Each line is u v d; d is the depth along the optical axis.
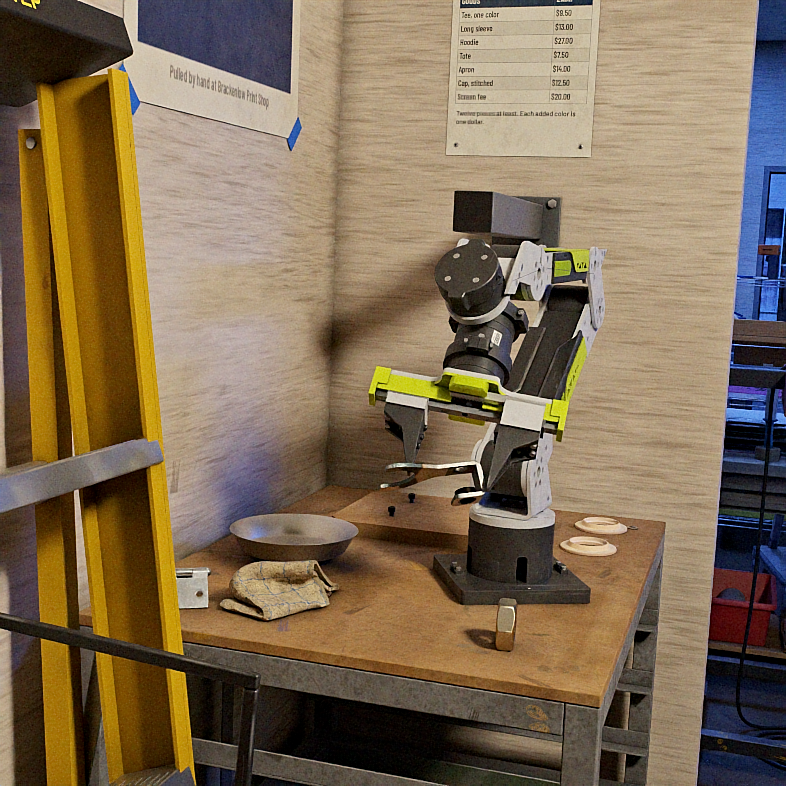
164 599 0.967
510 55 1.658
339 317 1.783
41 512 1.002
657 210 1.618
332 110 1.718
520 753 1.765
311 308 1.699
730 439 3.822
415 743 1.818
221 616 1.113
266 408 1.569
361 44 1.726
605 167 1.634
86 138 0.949
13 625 0.451
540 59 1.646
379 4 1.711
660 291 1.629
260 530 1.373
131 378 0.966
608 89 1.622
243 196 1.449
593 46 1.621
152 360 0.961
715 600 3.764
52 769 1.035
